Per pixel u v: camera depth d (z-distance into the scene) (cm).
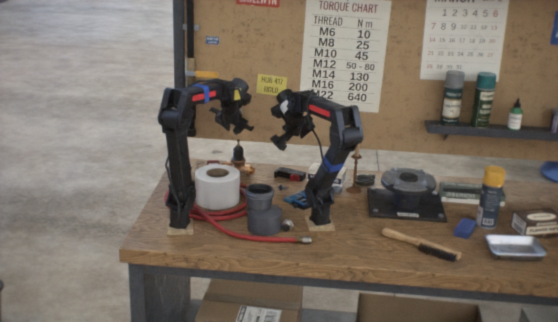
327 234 223.5
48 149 508.2
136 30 888.3
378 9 246.6
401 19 247.2
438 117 259.4
